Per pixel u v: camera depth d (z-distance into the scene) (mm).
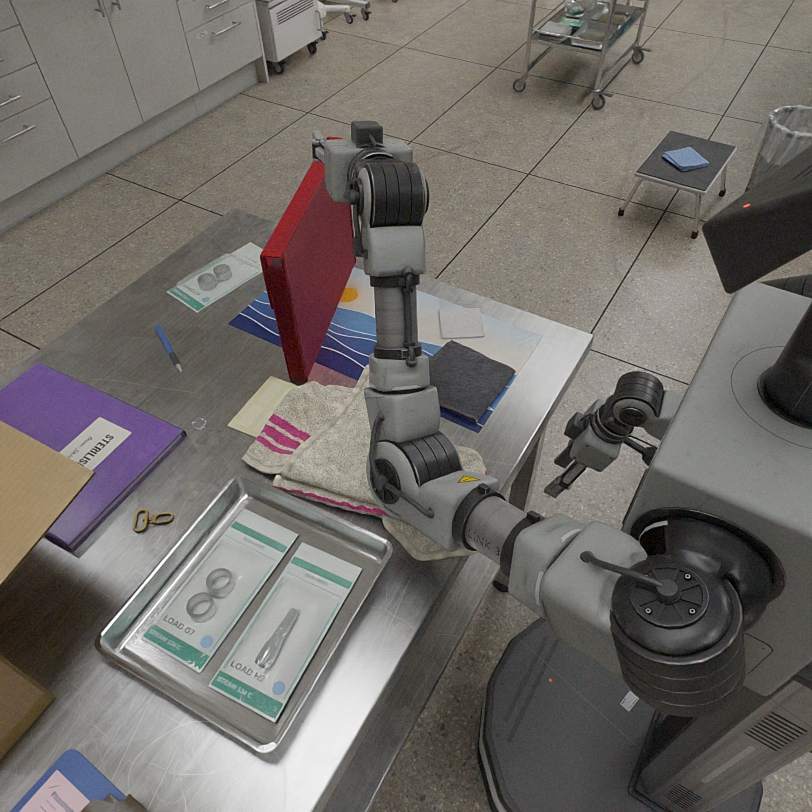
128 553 857
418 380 728
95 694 743
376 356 735
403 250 691
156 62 3176
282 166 3249
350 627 786
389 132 3458
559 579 559
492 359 1061
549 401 1016
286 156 3312
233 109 3654
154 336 1129
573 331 1119
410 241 693
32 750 708
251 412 1010
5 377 1070
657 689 513
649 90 3710
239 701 730
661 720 1279
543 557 585
